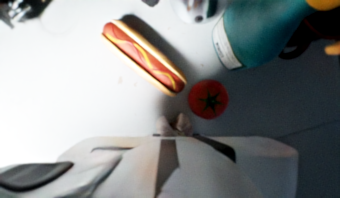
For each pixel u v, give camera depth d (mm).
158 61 223
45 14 240
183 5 219
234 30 168
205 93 211
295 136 267
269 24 127
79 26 243
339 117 267
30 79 248
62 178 55
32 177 60
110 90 253
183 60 252
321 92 262
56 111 253
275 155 101
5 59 244
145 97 255
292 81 259
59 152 259
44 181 53
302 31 190
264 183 102
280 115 263
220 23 197
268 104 261
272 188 102
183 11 228
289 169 102
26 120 253
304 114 264
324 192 279
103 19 243
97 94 253
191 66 253
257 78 257
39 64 246
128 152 70
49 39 243
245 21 151
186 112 259
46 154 259
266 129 265
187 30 248
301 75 258
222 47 213
